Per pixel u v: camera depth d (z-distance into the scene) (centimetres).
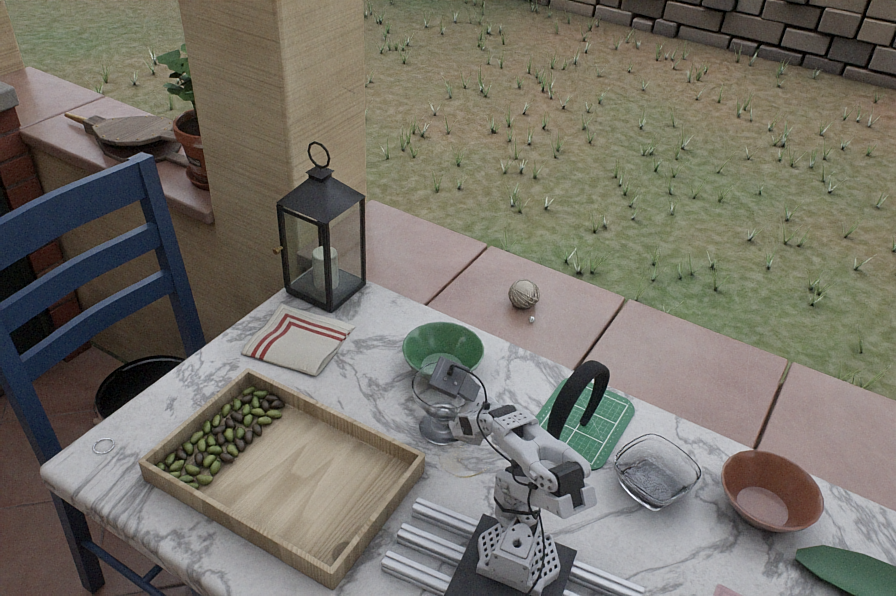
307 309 144.4
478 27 489.9
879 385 249.0
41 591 179.4
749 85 437.6
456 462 117.8
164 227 155.4
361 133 167.2
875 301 284.1
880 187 351.7
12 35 220.4
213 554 103.6
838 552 107.0
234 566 102.3
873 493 120.1
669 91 425.7
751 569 106.1
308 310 144.2
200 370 130.4
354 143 166.3
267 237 166.2
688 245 306.9
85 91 216.4
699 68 454.1
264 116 147.3
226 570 101.8
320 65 147.1
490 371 133.8
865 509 115.2
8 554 186.3
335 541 105.1
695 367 140.4
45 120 201.7
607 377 119.9
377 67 431.3
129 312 156.3
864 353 260.9
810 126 398.9
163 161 188.6
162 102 382.1
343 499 110.5
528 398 129.2
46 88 216.4
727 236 313.5
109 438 117.8
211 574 101.3
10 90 188.4
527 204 325.1
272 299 146.2
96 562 175.0
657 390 135.2
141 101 381.6
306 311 143.9
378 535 107.1
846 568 106.1
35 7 472.9
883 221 328.6
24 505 197.1
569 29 495.5
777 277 292.8
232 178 162.2
